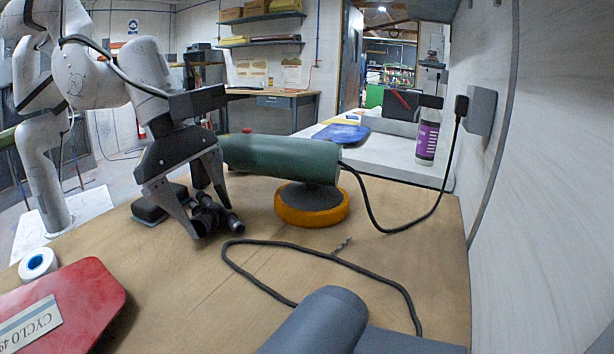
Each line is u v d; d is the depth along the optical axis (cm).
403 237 40.3
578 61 9.9
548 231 13.7
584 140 10.0
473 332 21.7
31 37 26.9
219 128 391.9
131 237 35.7
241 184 56.7
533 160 19.0
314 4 266.1
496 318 17.8
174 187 46.7
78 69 23.0
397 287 29.5
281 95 257.7
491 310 19.7
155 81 30.1
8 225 131.5
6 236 117.6
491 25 35.7
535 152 18.7
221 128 391.2
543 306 10.9
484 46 42.7
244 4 278.3
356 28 302.8
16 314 12.6
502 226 24.5
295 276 32.0
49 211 41.9
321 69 293.9
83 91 24.0
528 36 19.4
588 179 9.3
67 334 14.8
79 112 240.2
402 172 69.8
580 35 8.8
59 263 25.9
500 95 32.1
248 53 330.2
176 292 27.2
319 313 18.9
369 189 56.9
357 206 49.7
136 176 29.3
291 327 18.0
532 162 19.2
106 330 17.9
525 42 20.6
